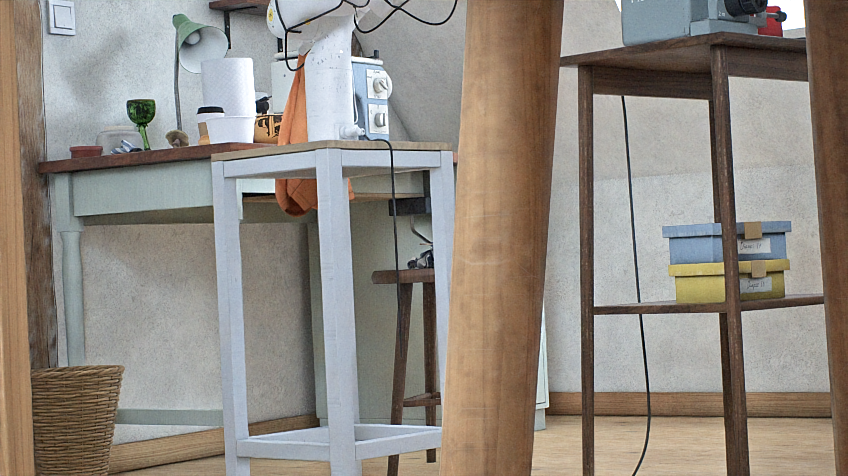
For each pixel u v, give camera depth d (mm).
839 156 658
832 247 667
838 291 667
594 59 3150
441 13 4901
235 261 3475
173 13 4472
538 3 529
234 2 4533
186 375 4444
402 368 3858
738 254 3112
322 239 3265
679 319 4979
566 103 4954
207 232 4537
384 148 3359
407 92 5182
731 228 2971
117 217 4158
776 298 3139
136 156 3849
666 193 4997
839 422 675
